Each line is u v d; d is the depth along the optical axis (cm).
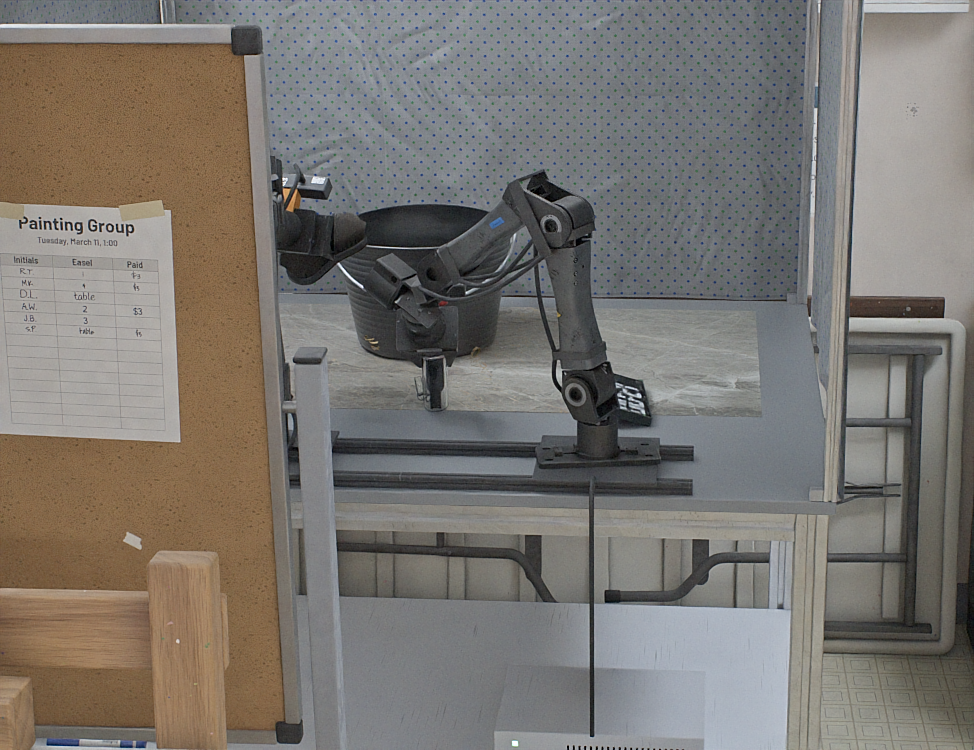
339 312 375.6
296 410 216.2
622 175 375.7
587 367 286.0
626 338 357.9
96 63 204.5
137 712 230.6
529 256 383.1
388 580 432.0
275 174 303.0
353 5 369.4
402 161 378.3
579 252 282.9
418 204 365.2
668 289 383.2
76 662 145.2
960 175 407.0
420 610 396.9
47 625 144.7
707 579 421.3
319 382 213.5
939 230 411.3
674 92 369.8
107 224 210.4
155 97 205.3
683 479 286.2
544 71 370.4
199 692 141.3
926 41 398.3
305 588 434.9
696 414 318.4
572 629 387.9
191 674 141.1
